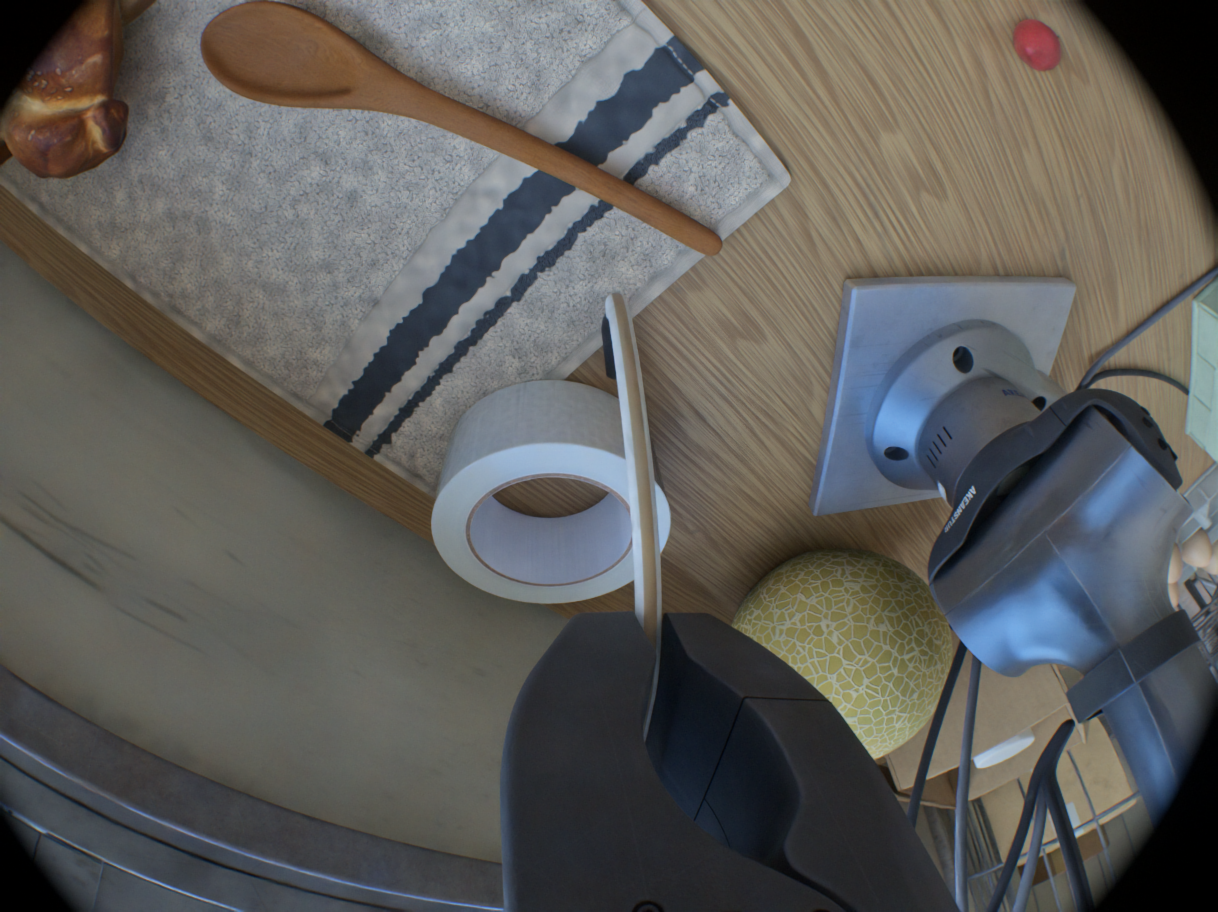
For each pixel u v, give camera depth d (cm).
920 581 27.4
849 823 6.7
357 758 22.3
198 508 23.4
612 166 19.0
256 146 17.4
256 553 24.7
